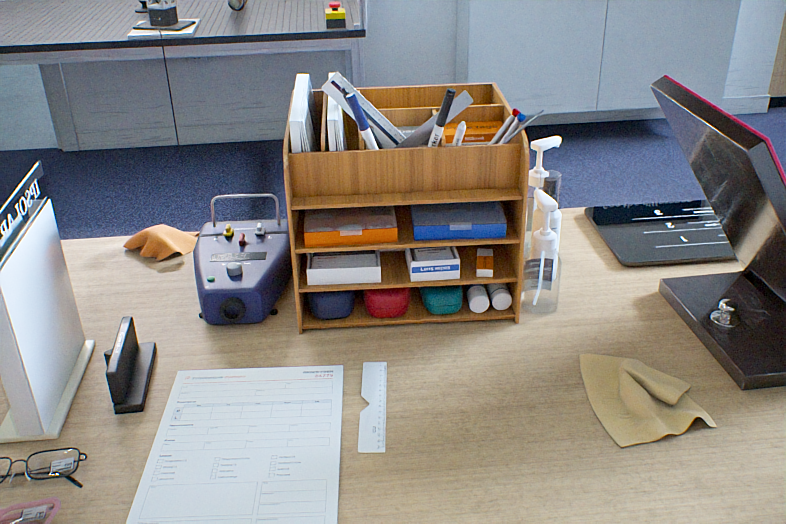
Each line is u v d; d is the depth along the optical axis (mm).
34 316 887
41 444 896
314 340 1064
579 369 994
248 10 3063
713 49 3536
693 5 3433
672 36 3490
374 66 3744
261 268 1114
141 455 876
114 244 1325
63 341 976
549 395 950
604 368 993
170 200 3258
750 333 1015
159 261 1269
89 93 3679
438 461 856
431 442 883
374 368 1003
